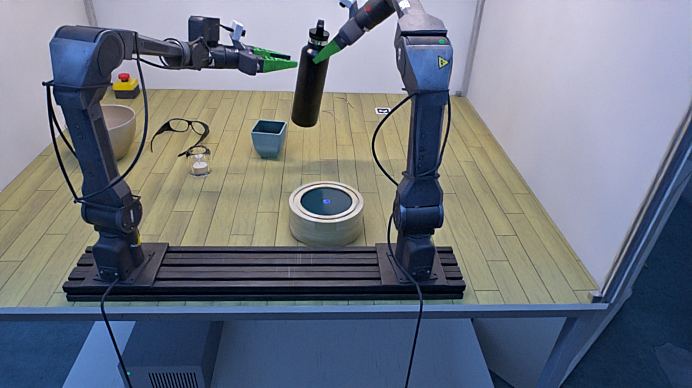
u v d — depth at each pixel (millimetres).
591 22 1002
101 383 1459
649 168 825
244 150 1403
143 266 894
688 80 737
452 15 1684
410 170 818
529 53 1296
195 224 1092
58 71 691
